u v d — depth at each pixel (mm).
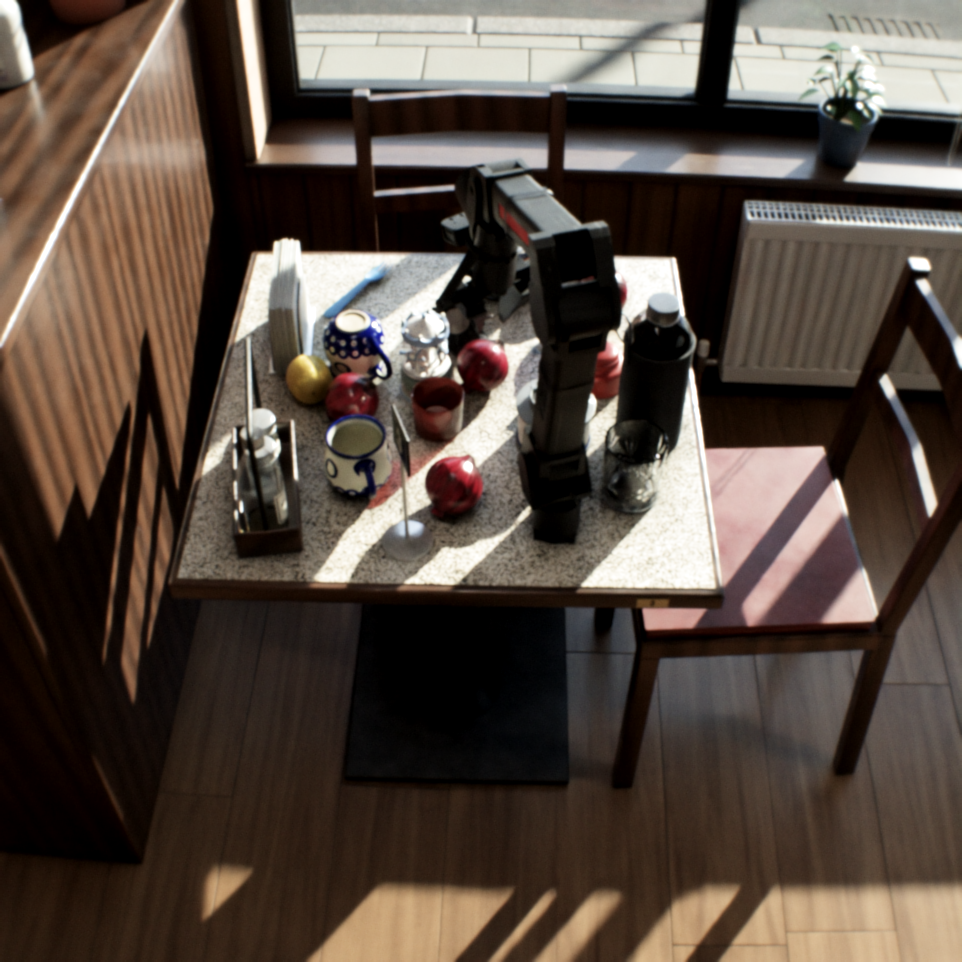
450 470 1549
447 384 1732
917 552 1718
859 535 2548
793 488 2010
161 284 2076
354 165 2433
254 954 1924
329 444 1560
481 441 1689
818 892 1996
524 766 2157
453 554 1550
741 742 2204
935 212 2406
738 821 2092
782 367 2645
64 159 1672
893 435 1865
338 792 2135
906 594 1768
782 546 1923
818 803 2114
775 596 1854
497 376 1716
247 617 2401
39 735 1735
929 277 2454
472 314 1590
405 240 2587
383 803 2120
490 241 1511
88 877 2011
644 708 1954
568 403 1393
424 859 2046
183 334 2231
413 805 2118
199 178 2292
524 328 1857
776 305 2523
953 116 2495
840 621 1820
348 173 2444
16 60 1795
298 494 1569
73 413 1673
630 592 1509
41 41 1935
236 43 2271
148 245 1990
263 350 1822
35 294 1491
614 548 1557
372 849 2059
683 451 1677
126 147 1847
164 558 2152
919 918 1956
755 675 2306
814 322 2554
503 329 1855
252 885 2009
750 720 2236
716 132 2528
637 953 1927
